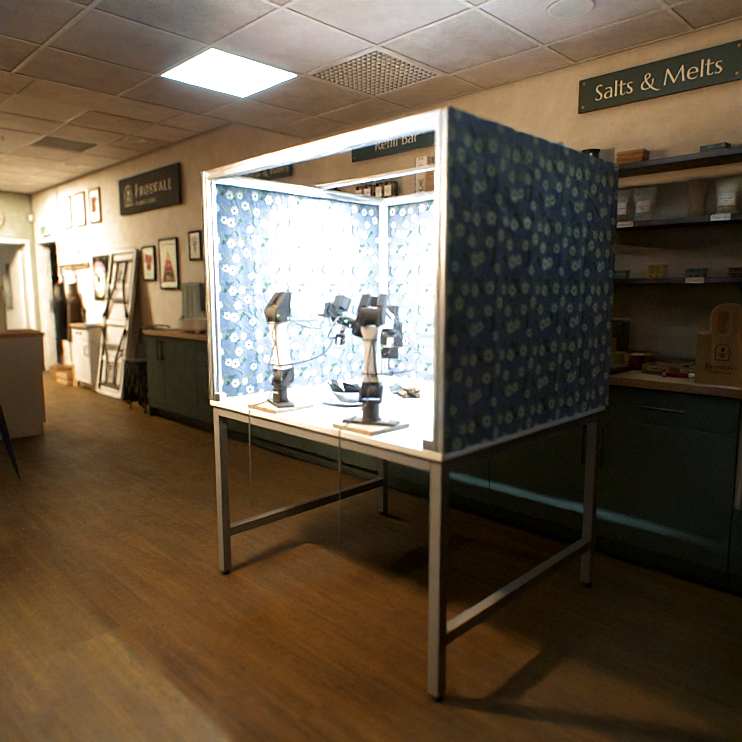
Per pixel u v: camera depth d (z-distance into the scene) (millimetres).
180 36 2978
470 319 1831
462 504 3650
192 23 2842
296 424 2290
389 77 3600
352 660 2156
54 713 1887
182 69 3425
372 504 3731
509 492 3326
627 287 3266
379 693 1979
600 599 2580
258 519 2908
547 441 3134
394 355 2448
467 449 1898
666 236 3104
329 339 3204
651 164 2915
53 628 2363
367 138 1897
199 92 3830
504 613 2469
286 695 1970
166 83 3664
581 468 3015
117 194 7574
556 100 3447
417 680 2045
